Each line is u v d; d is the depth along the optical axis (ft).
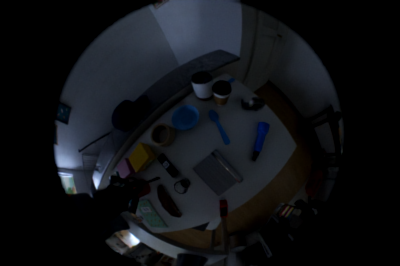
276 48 0.942
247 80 1.998
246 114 1.053
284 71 1.985
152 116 1.271
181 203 0.957
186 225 0.852
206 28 0.799
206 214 0.866
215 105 1.155
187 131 1.148
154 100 1.134
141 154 1.010
